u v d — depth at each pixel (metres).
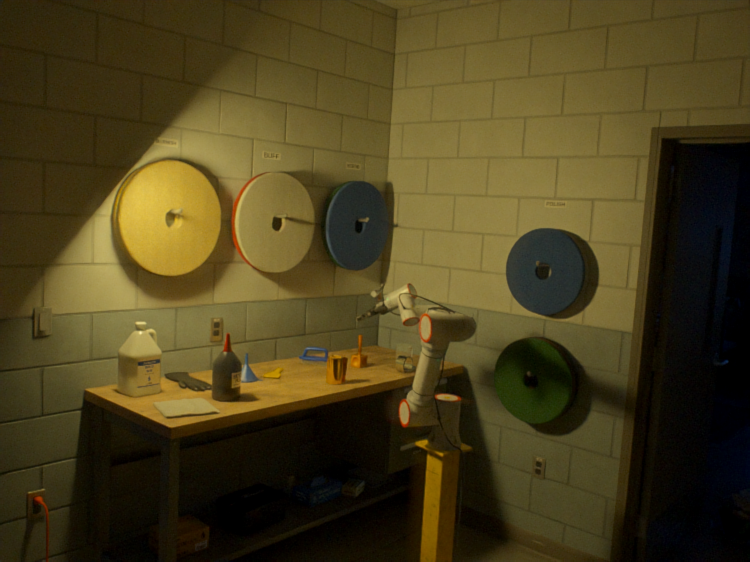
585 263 3.375
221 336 3.443
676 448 3.632
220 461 3.441
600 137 3.347
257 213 3.432
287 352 3.787
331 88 3.814
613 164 3.307
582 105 3.398
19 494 2.793
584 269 3.351
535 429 3.635
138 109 2.993
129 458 3.144
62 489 2.925
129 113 2.965
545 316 3.570
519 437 3.697
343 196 3.862
